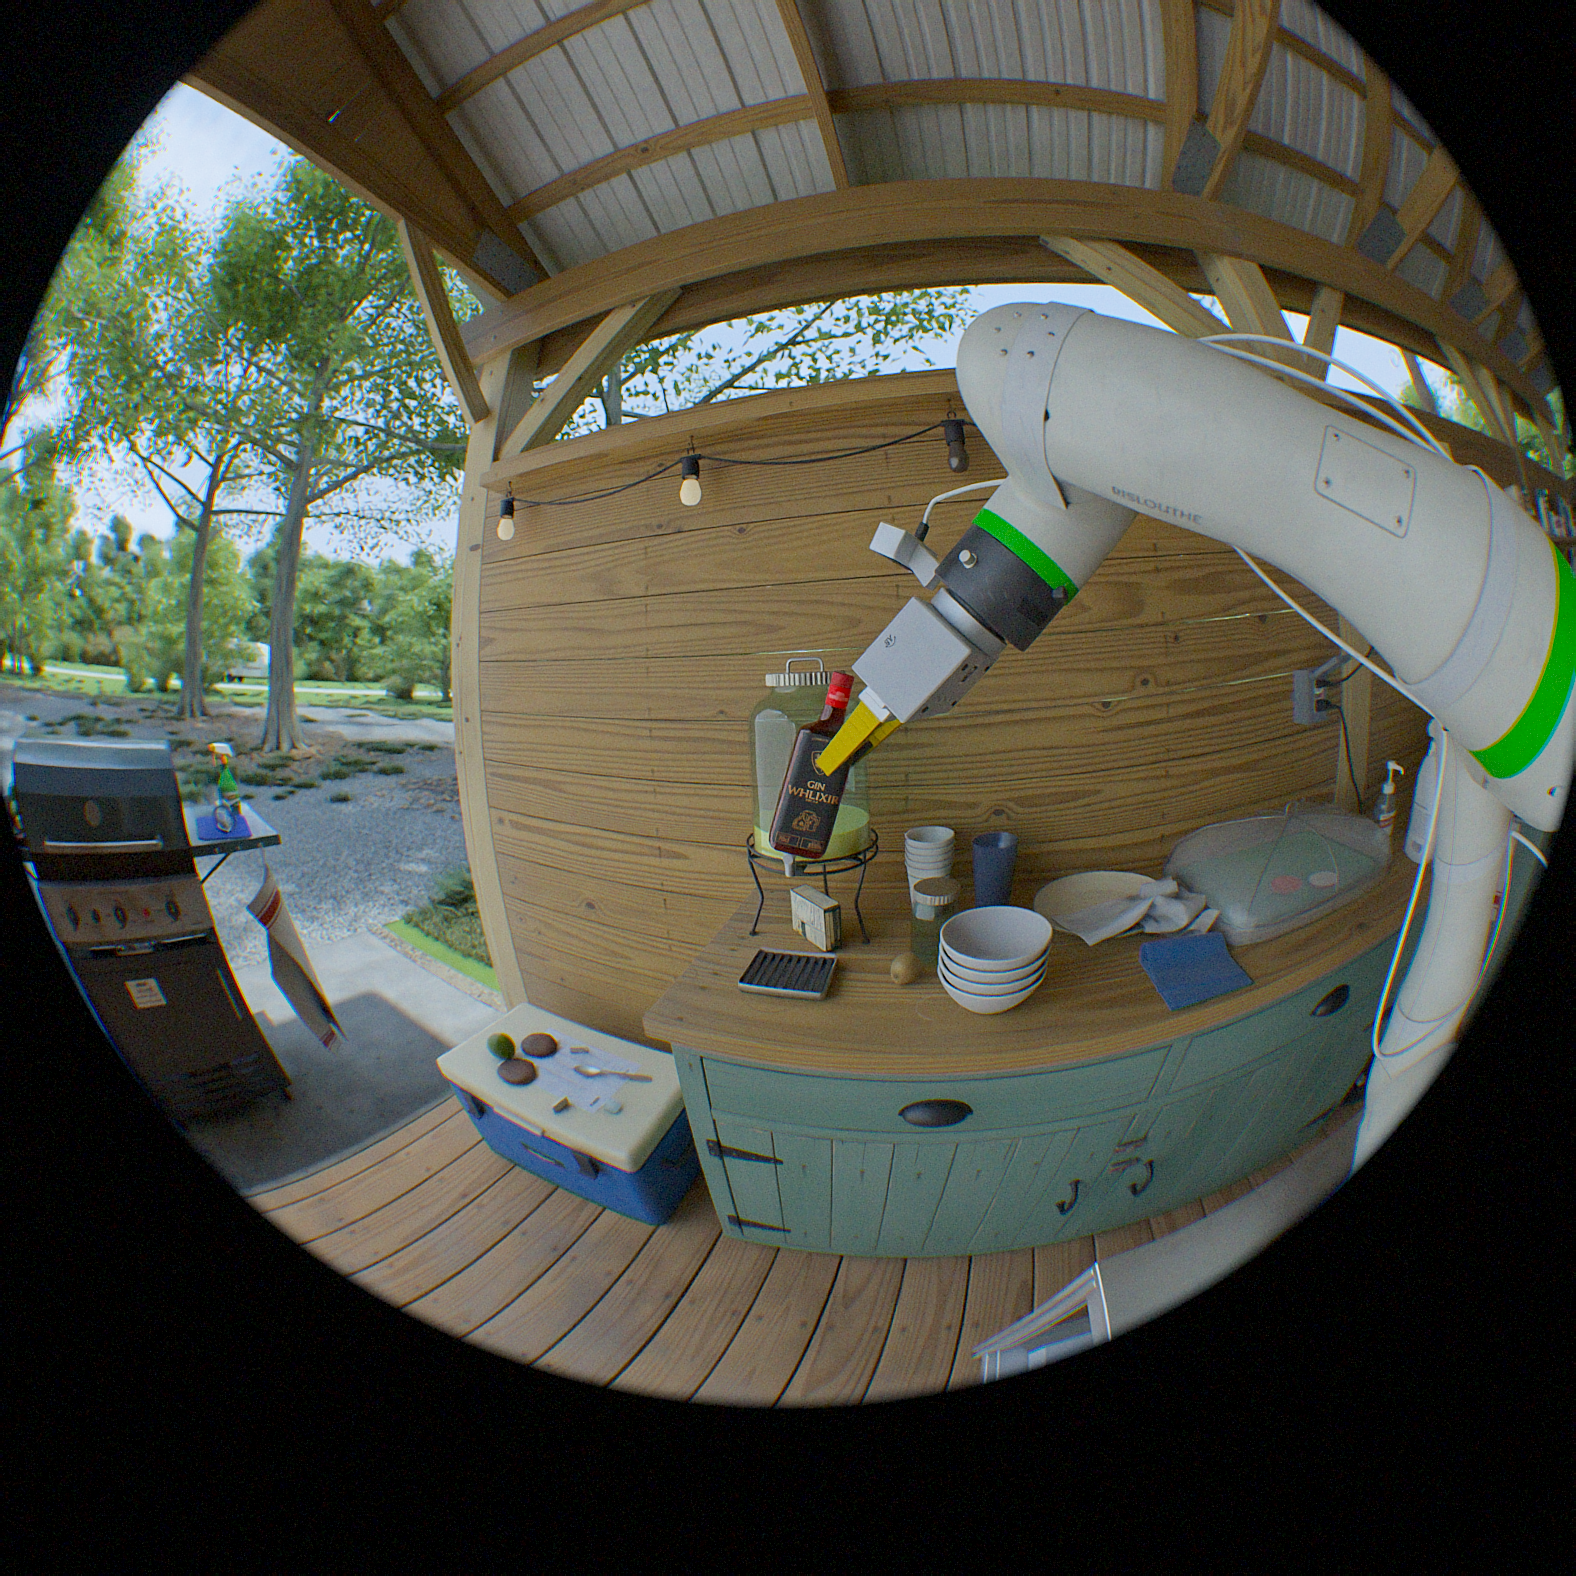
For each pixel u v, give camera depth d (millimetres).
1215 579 800
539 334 1327
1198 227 795
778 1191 441
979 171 1185
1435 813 77
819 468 1050
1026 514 331
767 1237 416
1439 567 69
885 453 1016
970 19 650
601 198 1334
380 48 400
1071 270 1071
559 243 1486
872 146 1161
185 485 5543
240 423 3289
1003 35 675
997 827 879
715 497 1107
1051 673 886
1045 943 463
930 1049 426
